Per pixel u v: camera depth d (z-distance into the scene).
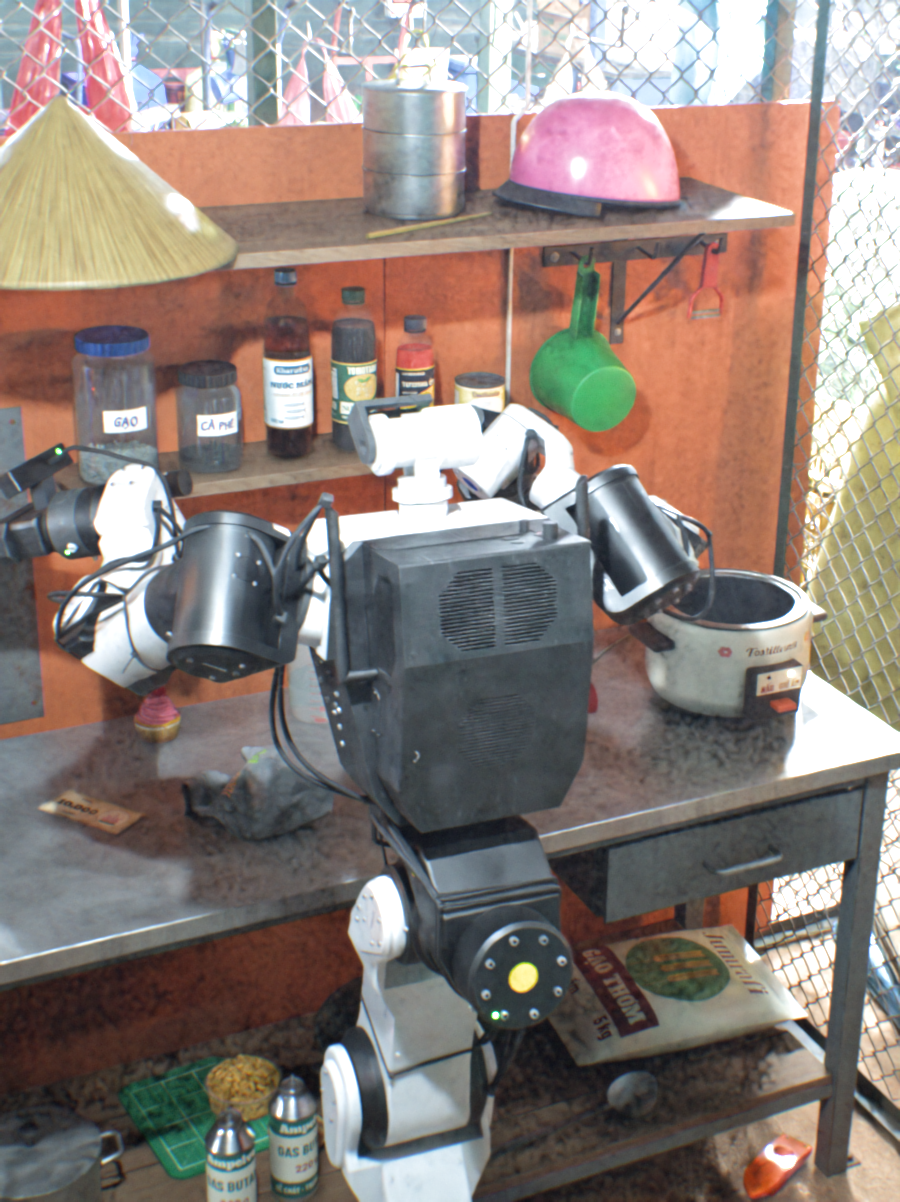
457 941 1.852
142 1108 2.785
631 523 1.980
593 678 2.903
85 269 2.114
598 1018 2.921
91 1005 2.911
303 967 3.077
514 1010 1.834
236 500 2.738
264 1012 3.070
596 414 2.836
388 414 1.948
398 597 1.737
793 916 3.630
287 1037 2.963
